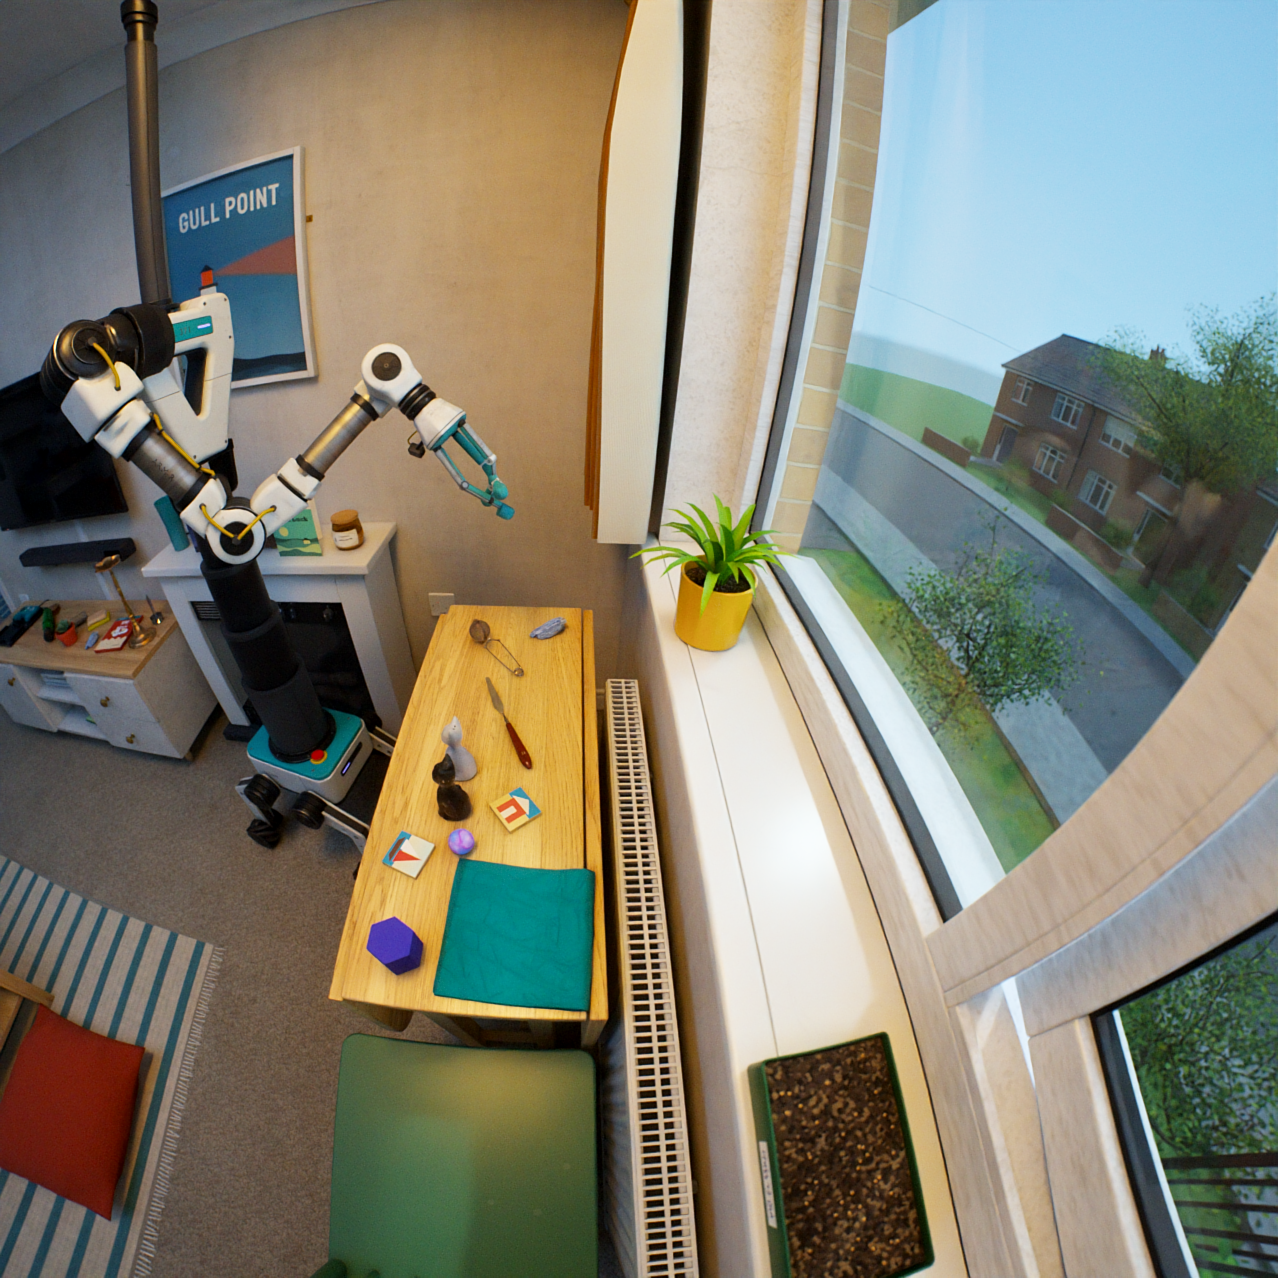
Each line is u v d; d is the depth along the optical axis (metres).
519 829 0.678
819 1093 0.247
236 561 0.675
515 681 0.921
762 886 0.423
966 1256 0.126
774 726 0.589
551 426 1.245
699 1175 0.396
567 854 0.651
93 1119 0.437
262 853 1.268
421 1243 0.350
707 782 0.520
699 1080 0.472
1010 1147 0.164
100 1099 0.482
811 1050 0.271
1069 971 0.217
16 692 1.186
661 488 0.942
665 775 0.833
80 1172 0.337
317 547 1.200
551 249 0.967
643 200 0.556
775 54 0.415
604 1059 0.785
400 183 0.832
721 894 0.417
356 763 1.218
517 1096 0.571
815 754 0.555
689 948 0.595
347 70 0.614
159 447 0.538
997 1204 0.133
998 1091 0.203
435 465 1.295
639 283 0.635
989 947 0.247
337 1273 0.271
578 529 1.437
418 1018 0.977
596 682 1.816
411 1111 0.527
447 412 0.703
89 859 1.073
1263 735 0.092
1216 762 0.115
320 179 0.790
